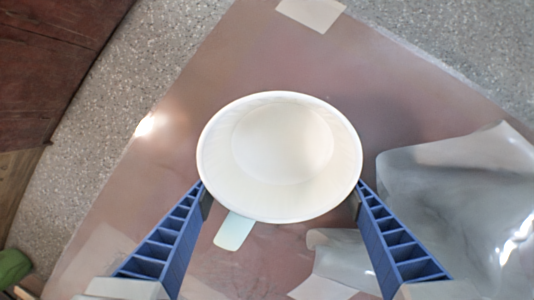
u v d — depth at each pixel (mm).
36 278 874
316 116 227
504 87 1087
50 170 1354
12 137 1039
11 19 678
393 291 100
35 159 1316
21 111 975
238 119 216
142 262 113
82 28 959
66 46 959
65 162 1337
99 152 1308
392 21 1086
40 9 744
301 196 195
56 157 1337
